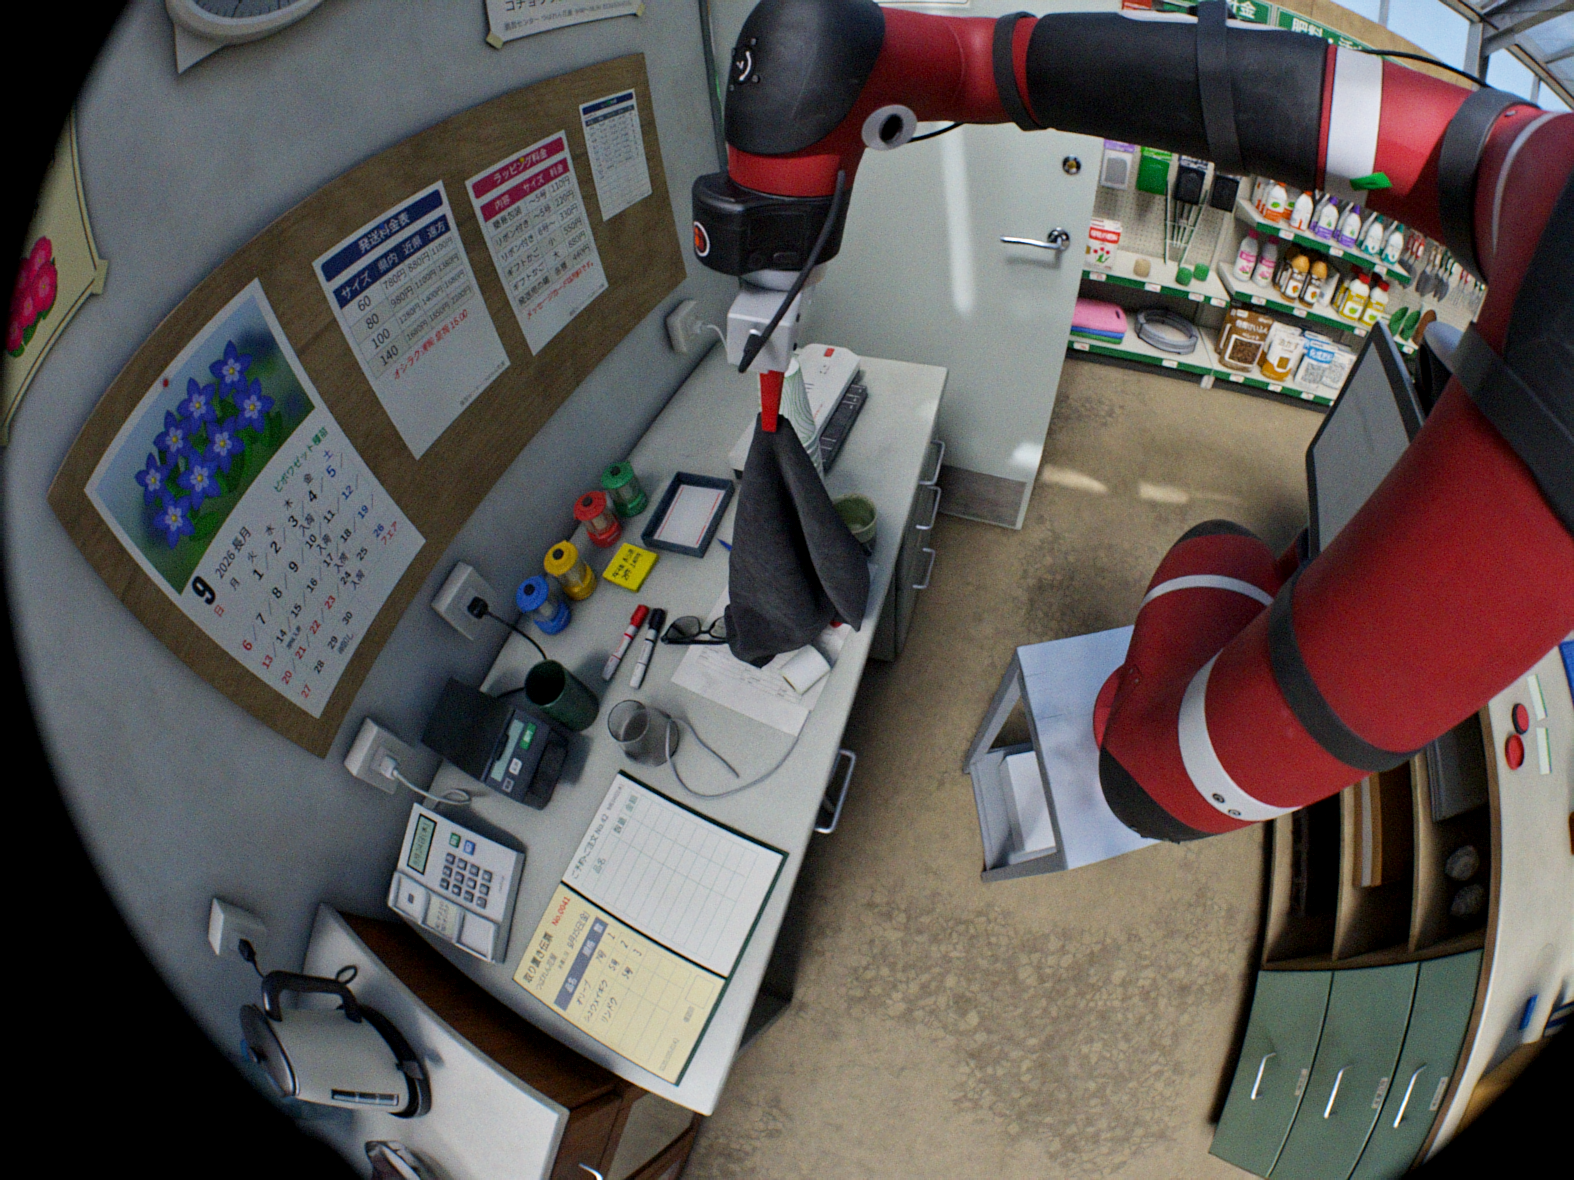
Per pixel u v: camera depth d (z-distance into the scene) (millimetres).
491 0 424
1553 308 56
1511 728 383
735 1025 391
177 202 140
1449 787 494
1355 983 391
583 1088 271
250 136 202
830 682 725
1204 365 2242
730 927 478
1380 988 324
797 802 606
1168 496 1867
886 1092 655
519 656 732
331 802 368
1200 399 2257
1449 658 100
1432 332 213
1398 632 117
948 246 1177
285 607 346
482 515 692
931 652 1499
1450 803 472
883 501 952
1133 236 2290
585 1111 233
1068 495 1887
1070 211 1027
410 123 409
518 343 697
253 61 156
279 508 342
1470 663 93
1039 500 1875
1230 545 390
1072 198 1005
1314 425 2133
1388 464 262
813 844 1128
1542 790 277
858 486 977
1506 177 75
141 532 151
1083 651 722
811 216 315
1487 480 86
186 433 211
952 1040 756
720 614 800
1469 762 507
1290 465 1955
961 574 1678
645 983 410
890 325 1380
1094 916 952
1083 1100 581
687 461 1030
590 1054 323
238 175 208
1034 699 678
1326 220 1643
